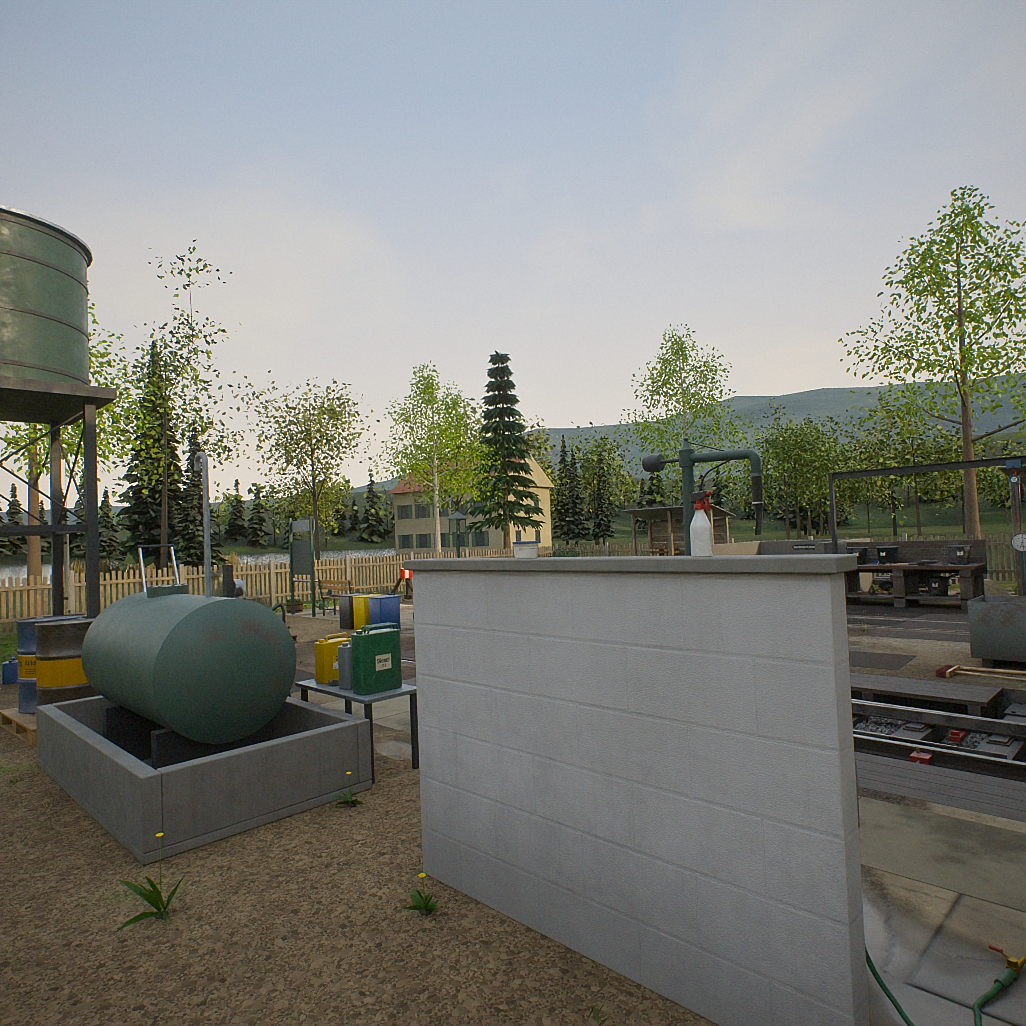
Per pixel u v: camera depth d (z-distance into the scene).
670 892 2.396
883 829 3.659
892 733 5.916
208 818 3.835
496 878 3.022
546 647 2.803
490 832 3.048
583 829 2.671
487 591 3.052
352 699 4.758
